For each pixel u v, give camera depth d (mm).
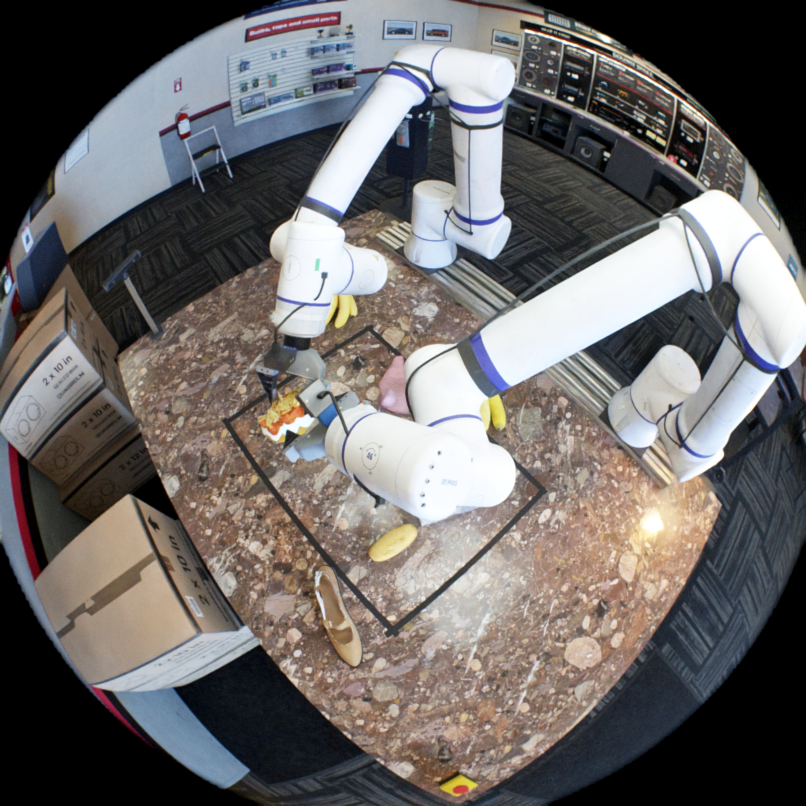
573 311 463
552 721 646
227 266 2687
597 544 901
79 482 1366
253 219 3036
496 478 524
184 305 2470
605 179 3985
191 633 672
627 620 784
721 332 2657
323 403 544
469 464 426
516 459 1024
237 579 827
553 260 2859
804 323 202
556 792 845
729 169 2167
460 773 558
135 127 2322
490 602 830
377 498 454
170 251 2836
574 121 3614
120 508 805
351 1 2193
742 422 1921
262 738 1150
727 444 1829
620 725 1137
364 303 1293
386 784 1048
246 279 1353
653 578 840
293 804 831
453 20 3255
